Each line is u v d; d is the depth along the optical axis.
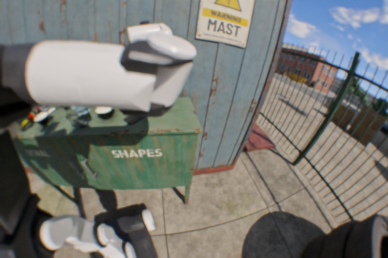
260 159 1.819
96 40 0.465
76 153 0.459
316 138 1.355
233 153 1.388
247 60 0.760
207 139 1.154
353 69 0.733
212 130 1.098
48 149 0.386
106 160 0.534
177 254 0.747
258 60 0.779
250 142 1.913
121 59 0.108
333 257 0.348
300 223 0.975
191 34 0.594
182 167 0.698
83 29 0.396
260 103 1.017
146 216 0.833
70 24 0.342
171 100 0.215
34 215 0.118
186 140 0.573
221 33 0.617
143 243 0.670
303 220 1.000
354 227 0.399
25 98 0.061
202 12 0.521
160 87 0.178
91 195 0.976
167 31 0.271
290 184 1.449
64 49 0.075
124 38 0.512
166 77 0.166
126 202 1.043
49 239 0.109
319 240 0.651
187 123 0.574
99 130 0.445
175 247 0.796
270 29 0.639
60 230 0.160
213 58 0.718
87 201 0.907
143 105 0.157
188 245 0.826
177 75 0.172
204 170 1.455
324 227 0.867
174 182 0.788
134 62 0.113
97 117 0.517
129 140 0.496
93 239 0.313
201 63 0.724
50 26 0.282
